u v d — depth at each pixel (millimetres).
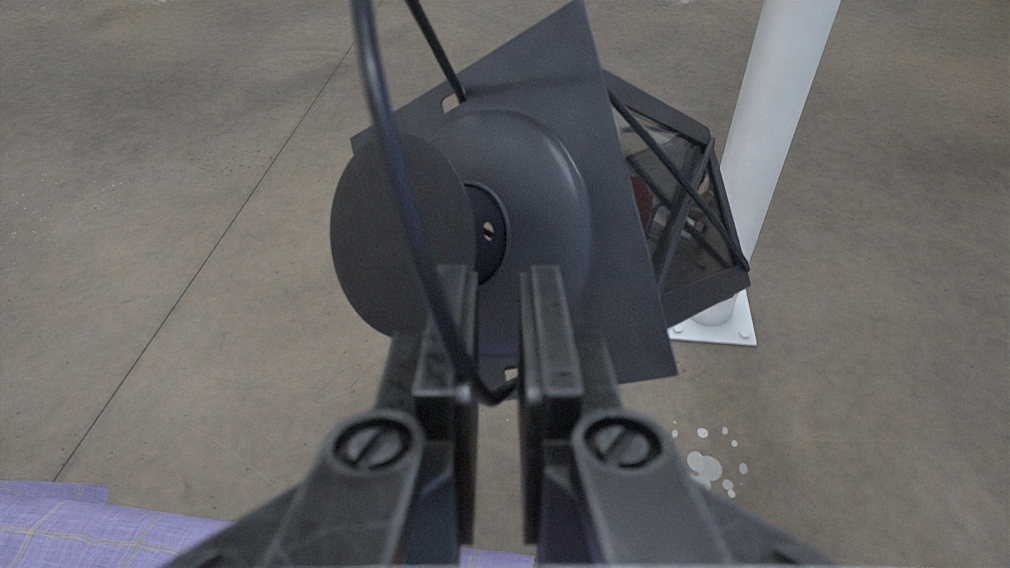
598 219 151
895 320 1484
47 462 1264
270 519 71
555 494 78
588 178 152
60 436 1306
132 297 1589
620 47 2549
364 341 1470
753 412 1312
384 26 2741
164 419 1329
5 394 1385
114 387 1391
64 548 369
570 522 77
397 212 70
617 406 89
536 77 159
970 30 2578
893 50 2471
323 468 71
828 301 1532
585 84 151
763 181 1183
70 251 1718
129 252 1711
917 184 1857
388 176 69
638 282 146
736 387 1357
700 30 2646
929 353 1414
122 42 2664
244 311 1546
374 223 152
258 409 1342
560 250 153
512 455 1251
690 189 193
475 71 171
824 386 1355
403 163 70
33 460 1268
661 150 180
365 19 71
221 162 2013
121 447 1284
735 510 73
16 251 1722
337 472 70
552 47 155
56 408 1355
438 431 82
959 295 1538
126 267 1668
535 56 159
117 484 1226
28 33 2739
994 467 1217
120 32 2736
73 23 2810
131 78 2432
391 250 150
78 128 2175
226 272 1647
